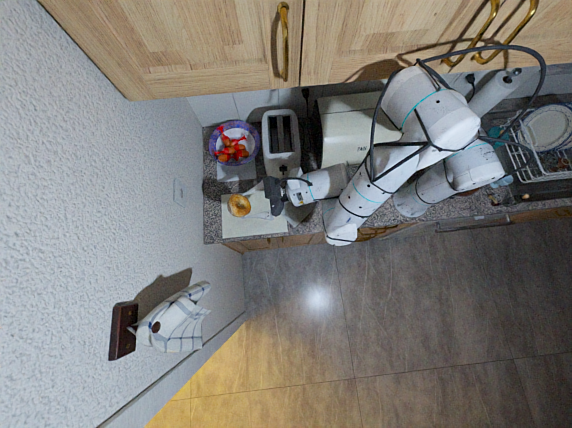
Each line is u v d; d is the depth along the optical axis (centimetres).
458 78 102.9
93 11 37.0
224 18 40.1
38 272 33.0
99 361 41.7
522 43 51.2
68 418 35.1
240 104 105.1
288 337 172.7
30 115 34.1
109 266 46.4
